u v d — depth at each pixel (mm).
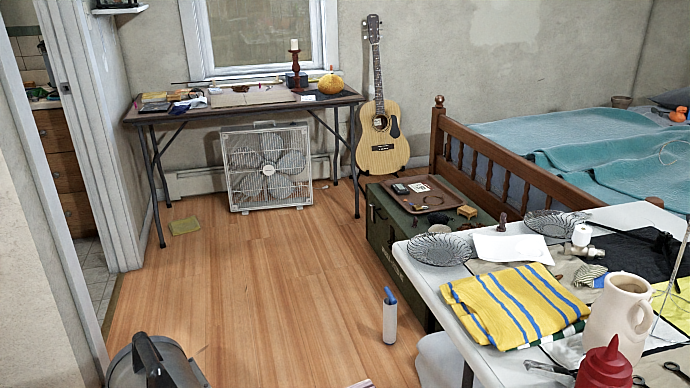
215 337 1891
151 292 2179
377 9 2989
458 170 2563
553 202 1910
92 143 2048
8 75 1149
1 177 1121
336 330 1911
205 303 2094
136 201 2531
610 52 3592
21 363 1332
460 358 1562
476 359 775
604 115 2792
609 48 3575
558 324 796
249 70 2994
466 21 3181
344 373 1702
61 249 1348
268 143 2750
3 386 1346
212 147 3063
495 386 724
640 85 3713
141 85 2797
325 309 2035
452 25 3166
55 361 1358
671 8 3380
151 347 1245
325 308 2041
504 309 828
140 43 2705
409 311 2009
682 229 1134
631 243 1080
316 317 1988
